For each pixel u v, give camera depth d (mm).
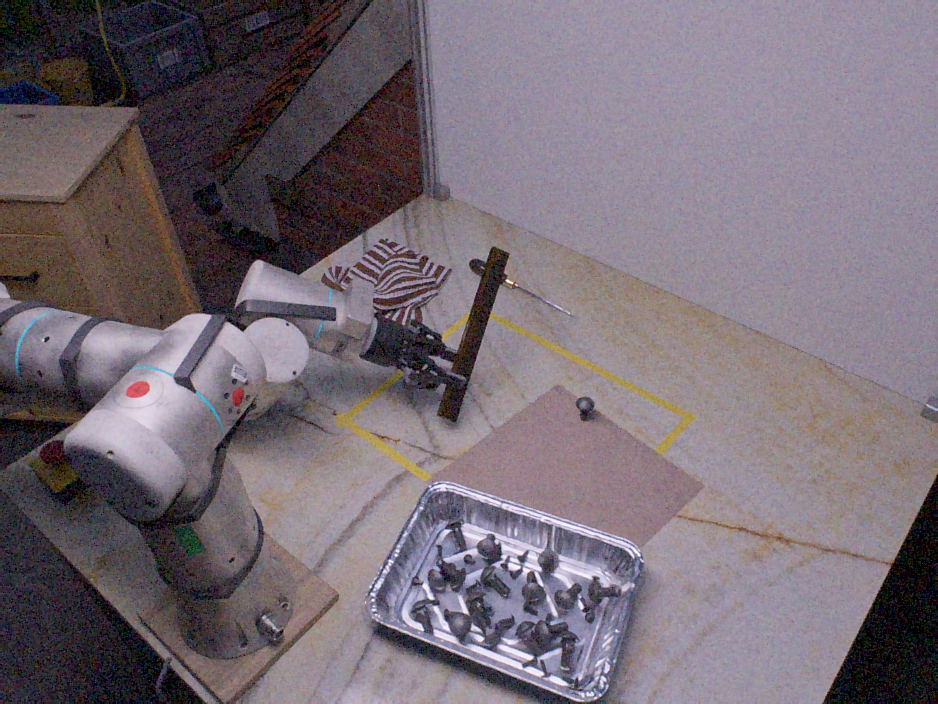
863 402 1330
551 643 1043
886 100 1095
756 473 1232
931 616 1741
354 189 2276
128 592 1116
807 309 1366
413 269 1592
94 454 749
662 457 1258
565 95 1446
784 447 1267
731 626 1053
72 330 884
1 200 1733
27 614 1957
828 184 1216
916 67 1048
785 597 1081
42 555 2078
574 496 1210
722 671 1010
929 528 1618
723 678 1004
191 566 900
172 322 2279
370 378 1406
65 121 1933
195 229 3130
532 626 1041
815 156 1205
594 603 1066
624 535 1158
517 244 1680
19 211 1749
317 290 1175
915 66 1048
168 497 779
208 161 3507
